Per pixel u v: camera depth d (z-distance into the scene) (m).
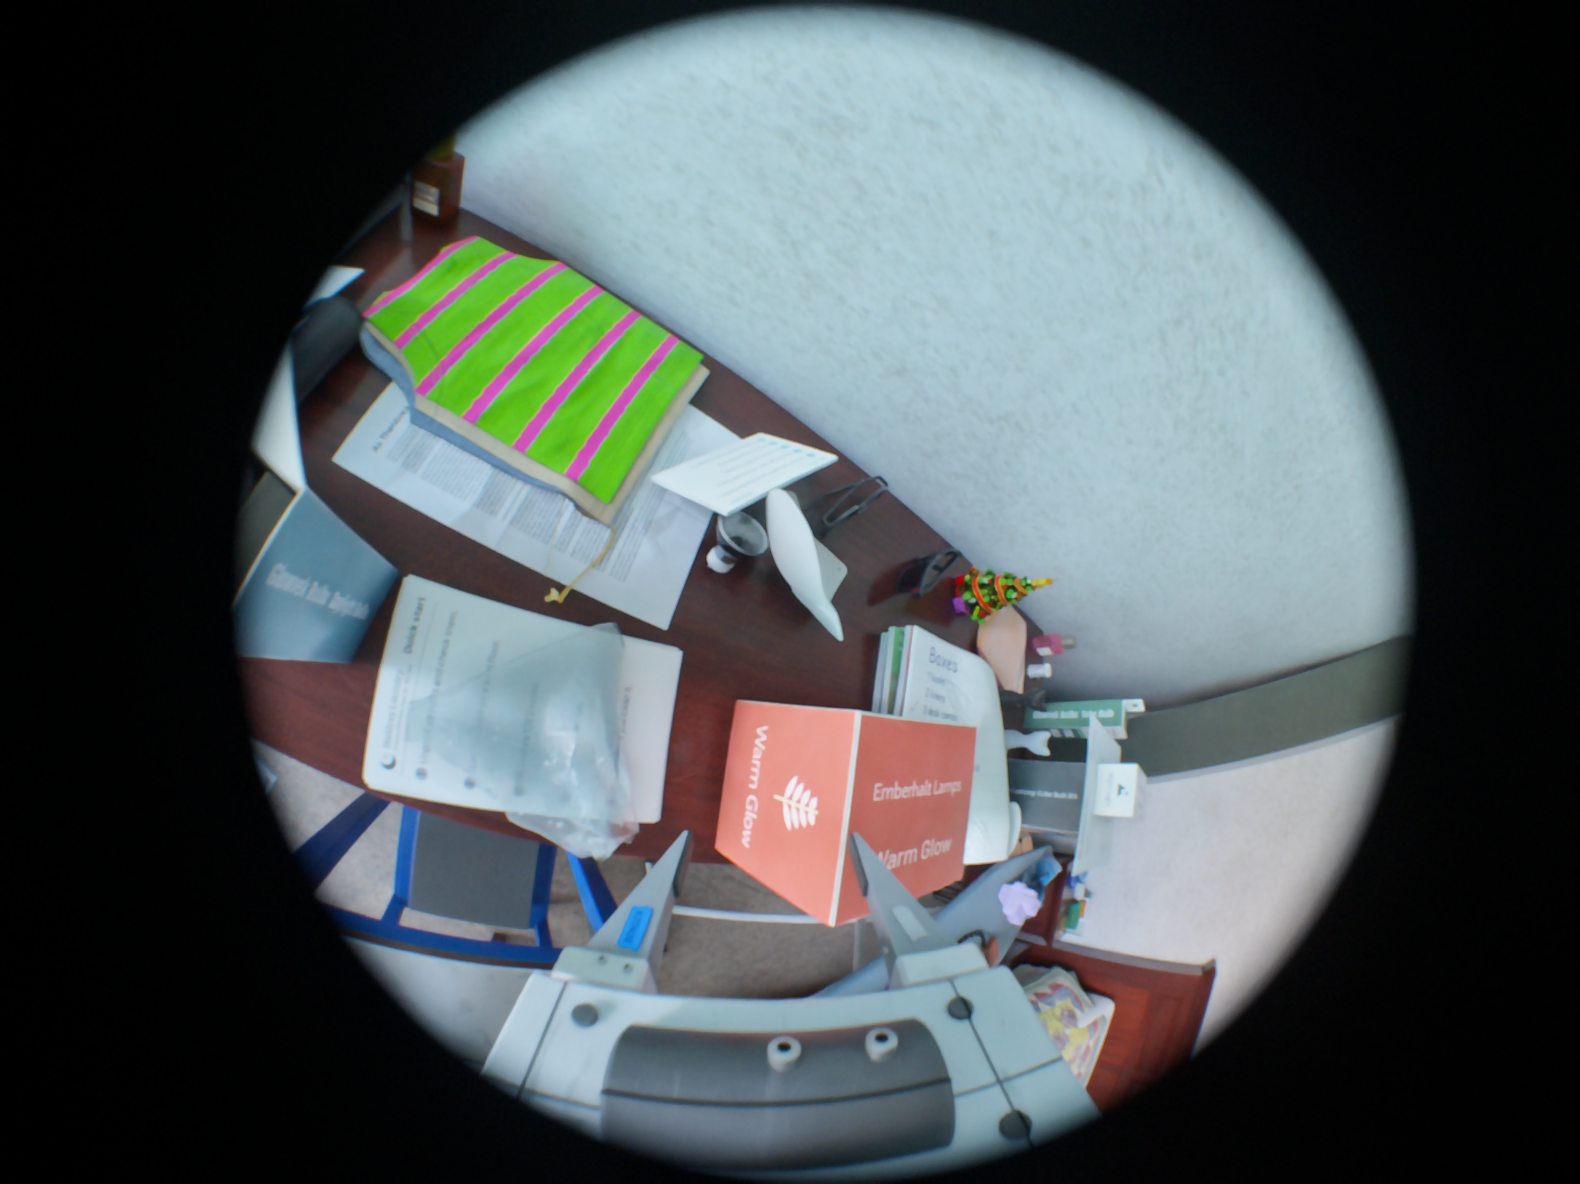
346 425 0.155
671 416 0.336
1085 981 1.346
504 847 0.583
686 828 0.288
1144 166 0.139
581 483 0.270
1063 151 0.155
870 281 0.299
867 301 0.318
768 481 0.317
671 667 0.308
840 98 0.157
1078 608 0.785
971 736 0.311
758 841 0.261
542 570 0.252
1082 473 0.447
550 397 0.260
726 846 0.289
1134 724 1.010
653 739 0.286
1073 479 0.462
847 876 0.203
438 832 0.502
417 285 0.180
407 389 0.184
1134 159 0.138
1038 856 0.995
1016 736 0.581
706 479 0.317
